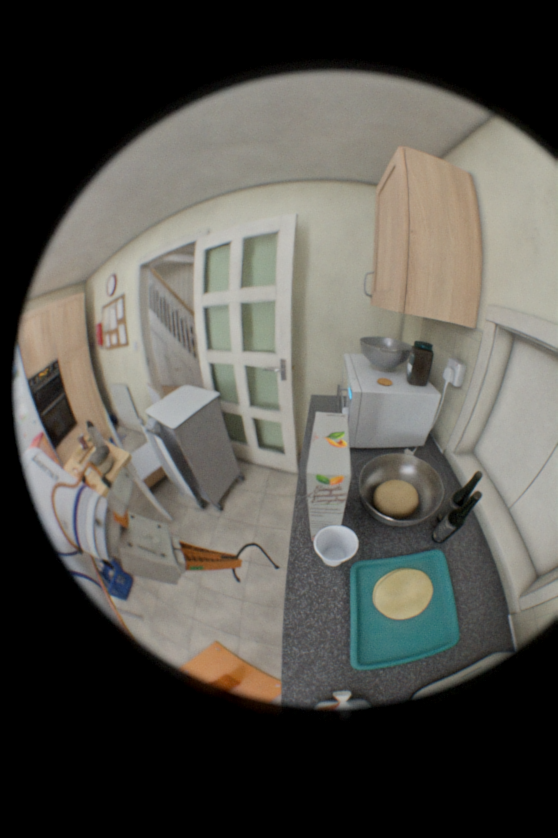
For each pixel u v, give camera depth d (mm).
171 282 2910
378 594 284
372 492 594
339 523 385
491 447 575
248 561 910
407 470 635
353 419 733
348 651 125
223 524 1138
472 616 134
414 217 422
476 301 538
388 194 523
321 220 1012
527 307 320
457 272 498
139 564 67
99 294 912
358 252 1126
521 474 390
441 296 540
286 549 1059
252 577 801
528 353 408
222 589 639
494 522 376
